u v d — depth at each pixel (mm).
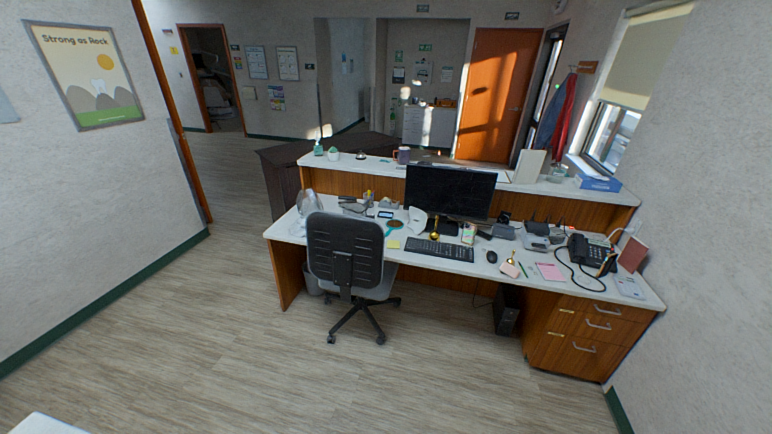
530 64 4464
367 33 7415
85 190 1899
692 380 1153
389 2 4537
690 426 1133
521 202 1891
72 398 1565
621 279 1437
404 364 1792
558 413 1567
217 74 9042
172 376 1685
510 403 1606
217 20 5356
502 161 5286
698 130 1302
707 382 1093
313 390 1638
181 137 2686
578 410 1583
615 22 2185
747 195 1051
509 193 1882
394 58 5646
